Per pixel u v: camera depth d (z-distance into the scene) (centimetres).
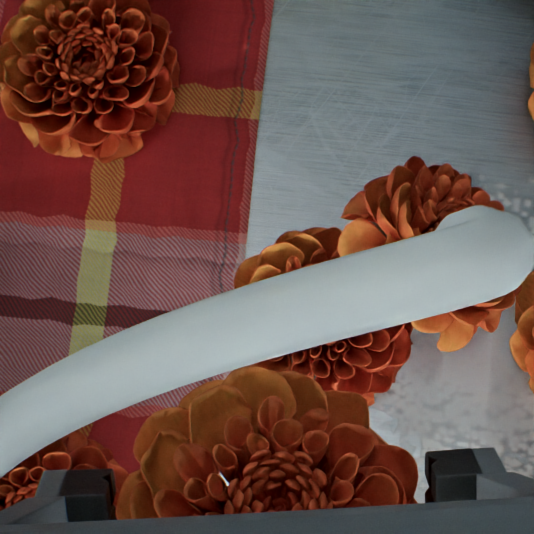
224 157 45.7
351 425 26.9
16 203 44.6
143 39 43.6
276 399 26.9
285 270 43.7
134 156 45.3
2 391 43.8
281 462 26.6
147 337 8.1
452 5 47.5
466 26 47.5
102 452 43.3
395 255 7.5
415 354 45.8
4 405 8.7
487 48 47.5
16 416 8.6
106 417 44.2
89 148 44.0
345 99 46.6
